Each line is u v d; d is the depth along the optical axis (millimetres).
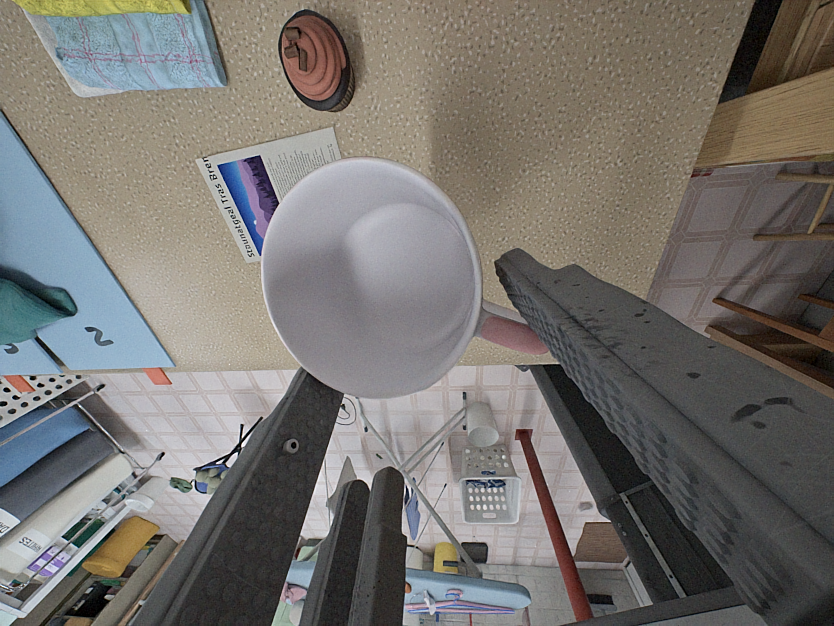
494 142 270
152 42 229
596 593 2549
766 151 250
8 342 399
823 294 1179
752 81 288
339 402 119
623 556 2521
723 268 1171
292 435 88
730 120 280
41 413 1547
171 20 225
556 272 68
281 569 67
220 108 270
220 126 278
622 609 2438
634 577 2509
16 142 291
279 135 278
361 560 134
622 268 325
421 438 1864
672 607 273
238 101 266
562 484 2031
